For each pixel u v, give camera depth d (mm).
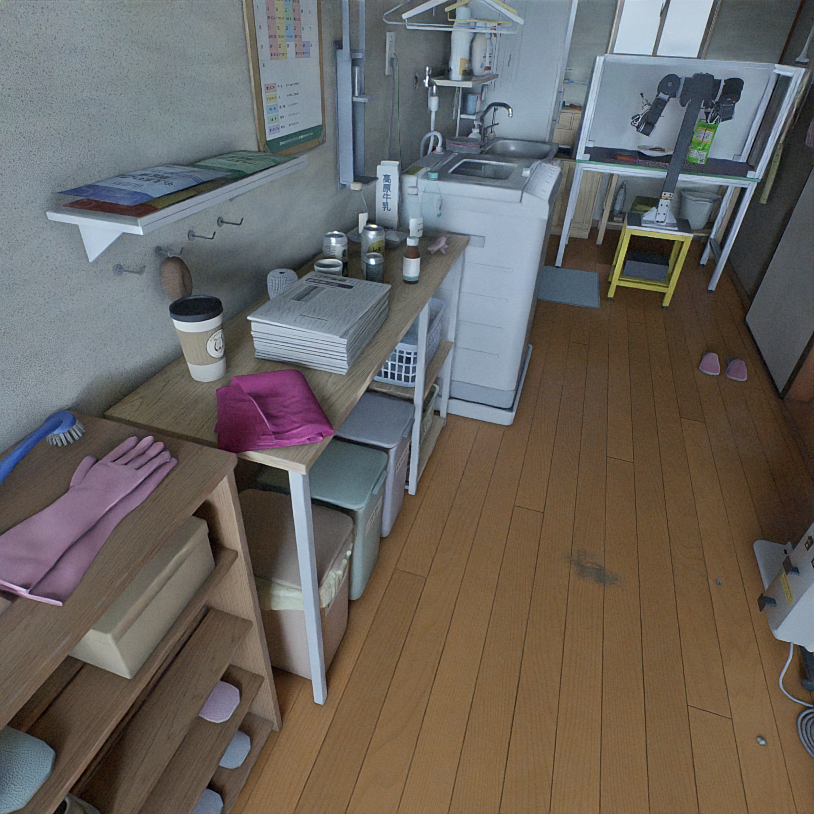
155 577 719
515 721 1310
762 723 1330
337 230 1732
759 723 1329
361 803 1159
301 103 1344
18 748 634
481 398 2293
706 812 1171
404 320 1288
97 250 833
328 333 1028
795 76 2871
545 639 1490
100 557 634
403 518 1835
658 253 4211
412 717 1308
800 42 3475
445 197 1884
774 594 1435
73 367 867
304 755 1230
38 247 767
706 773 1234
